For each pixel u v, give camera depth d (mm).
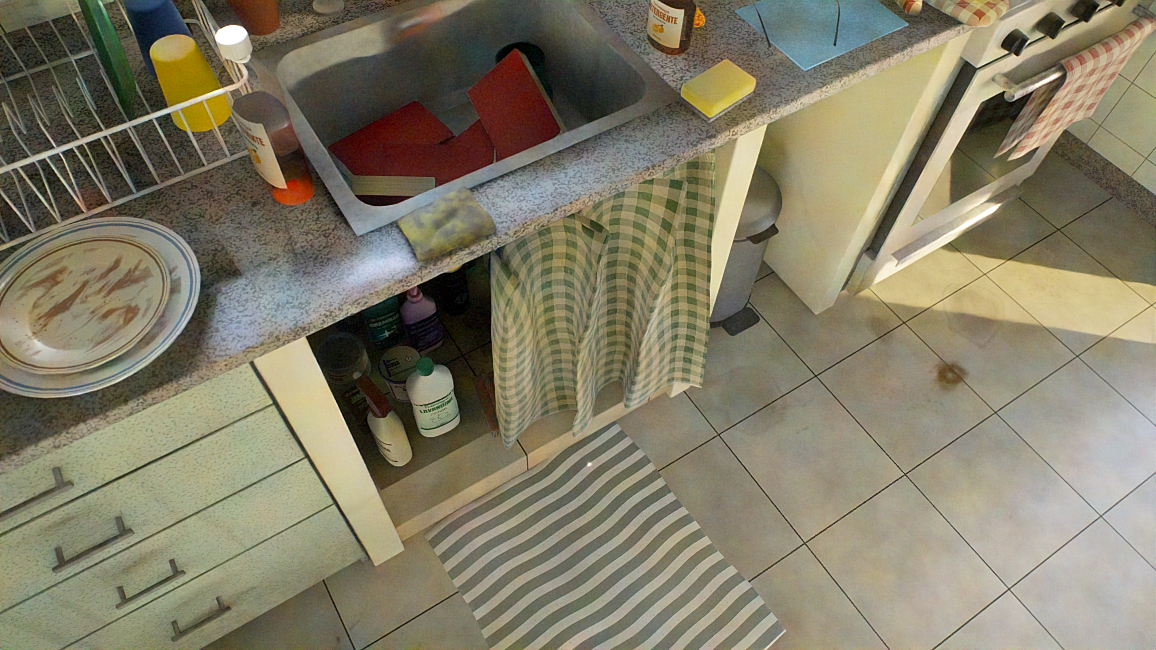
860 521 1748
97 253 950
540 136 1223
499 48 1398
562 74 1385
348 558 1561
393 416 1599
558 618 1615
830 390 1929
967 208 1976
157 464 1024
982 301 2090
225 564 1311
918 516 1758
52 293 924
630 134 1115
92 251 950
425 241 974
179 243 960
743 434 1858
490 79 1285
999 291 2109
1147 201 2229
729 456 1827
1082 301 2098
